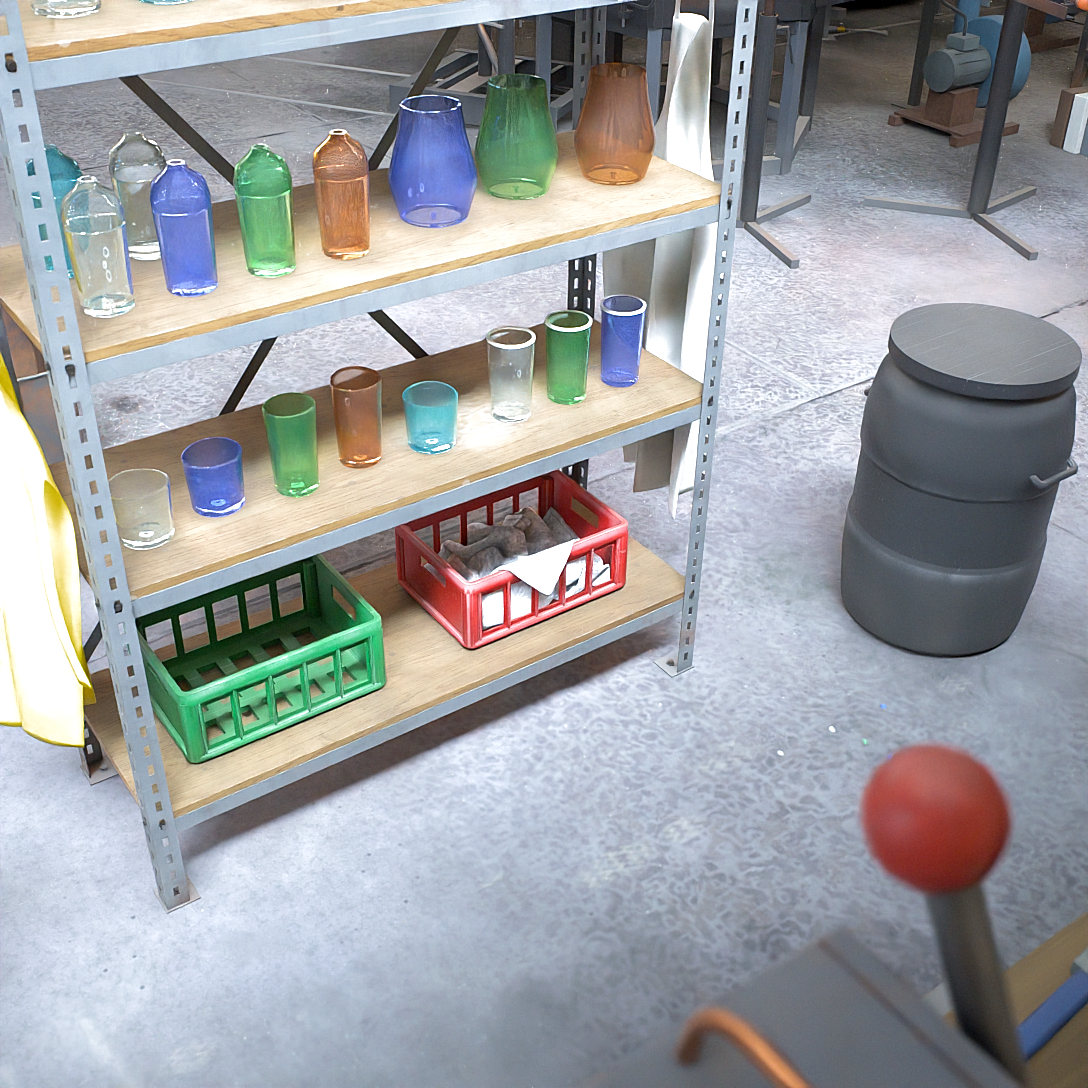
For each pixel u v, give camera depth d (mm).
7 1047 1926
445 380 2345
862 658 2708
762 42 4307
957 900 352
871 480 2613
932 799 340
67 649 1865
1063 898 2194
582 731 2513
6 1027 1954
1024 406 2406
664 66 6435
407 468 2096
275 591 2375
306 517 1975
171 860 2230
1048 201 4974
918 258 4480
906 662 2699
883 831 346
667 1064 346
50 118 5609
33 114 1447
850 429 3495
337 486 2049
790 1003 363
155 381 3650
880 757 2468
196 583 1874
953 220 4785
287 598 2842
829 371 3770
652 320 2445
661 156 2353
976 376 2386
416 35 6866
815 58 5460
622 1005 2009
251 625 2439
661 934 2121
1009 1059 359
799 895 2192
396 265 1851
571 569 2455
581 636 2432
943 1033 355
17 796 2345
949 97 5499
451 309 4070
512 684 2380
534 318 4027
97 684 2294
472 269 1898
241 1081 1890
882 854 349
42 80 1439
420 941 2102
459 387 2324
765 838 2296
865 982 370
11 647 1923
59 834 2273
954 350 2472
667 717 2550
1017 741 2509
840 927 385
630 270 2482
